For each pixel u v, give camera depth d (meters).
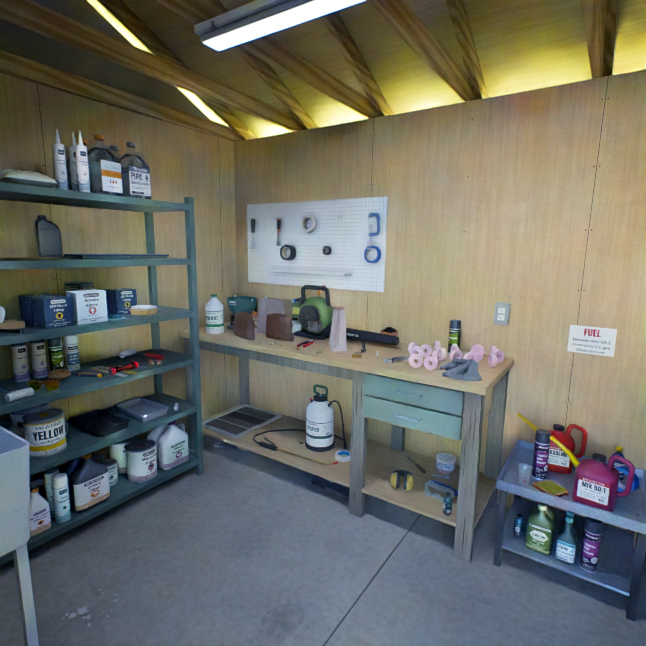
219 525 2.341
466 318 2.533
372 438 3.013
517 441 2.405
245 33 1.531
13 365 2.189
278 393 3.454
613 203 2.071
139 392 2.902
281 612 1.793
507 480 2.074
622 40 1.983
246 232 3.410
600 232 2.114
